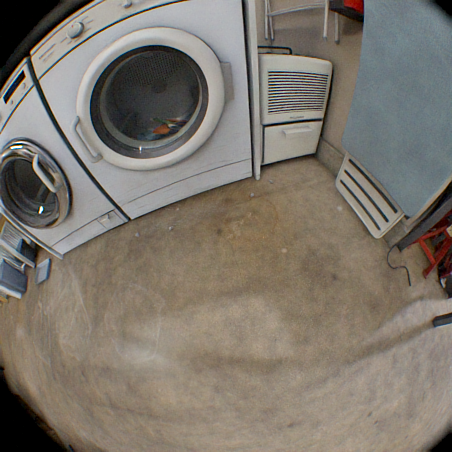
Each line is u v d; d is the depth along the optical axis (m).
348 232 0.580
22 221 0.252
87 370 0.283
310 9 0.263
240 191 0.716
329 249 0.551
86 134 0.271
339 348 0.370
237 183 0.744
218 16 0.190
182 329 0.434
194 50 0.239
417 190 0.275
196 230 0.624
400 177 0.318
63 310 0.412
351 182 0.558
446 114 0.112
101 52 0.133
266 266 0.536
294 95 0.493
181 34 0.192
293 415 0.261
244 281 0.514
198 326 0.440
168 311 0.465
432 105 0.135
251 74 0.369
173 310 0.467
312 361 0.361
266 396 0.311
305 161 0.812
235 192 0.715
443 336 0.253
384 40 0.127
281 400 0.298
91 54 0.128
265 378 0.346
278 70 0.395
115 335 0.400
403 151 0.277
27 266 0.520
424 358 0.243
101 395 0.232
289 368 0.357
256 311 0.461
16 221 0.246
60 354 0.274
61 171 0.311
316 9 0.244
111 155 0.364
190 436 0.207
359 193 0.536
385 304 0.416
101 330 0.401
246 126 0.526
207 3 0.145
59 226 0.449
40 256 0.576
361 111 0.346
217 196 0.709
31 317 0.315
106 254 0.582
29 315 0.315
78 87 0.177
